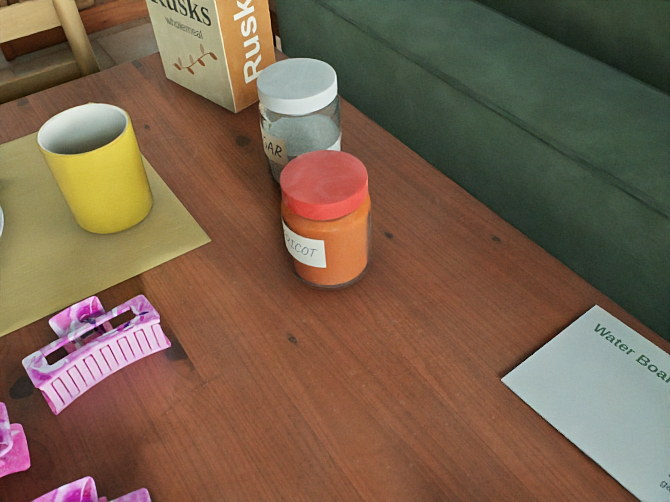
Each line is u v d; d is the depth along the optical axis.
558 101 0.629
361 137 0.685
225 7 0.650
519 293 0.521
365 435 0.441
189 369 0.487
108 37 2.525
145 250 0.577
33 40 2.442
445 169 0.751
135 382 0.482
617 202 0.565
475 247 0.560
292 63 0.591
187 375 0.483
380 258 0.558
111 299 0.542
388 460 0.427
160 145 0.695
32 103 0.770
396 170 0.642
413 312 0.514
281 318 0.517
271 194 0.627
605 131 0.592
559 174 0.605
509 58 0.691
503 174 0.667
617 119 0.600
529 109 0.636
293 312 0.521
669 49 0.670
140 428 0.454
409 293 0.528
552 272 0.535
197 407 0.464
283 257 0.565
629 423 0.434
